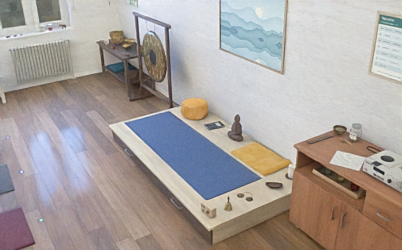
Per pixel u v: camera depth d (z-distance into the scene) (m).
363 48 2.967
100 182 4.148
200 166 3.989
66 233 3.461
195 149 4.289
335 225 2.952
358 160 2.879
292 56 3.637
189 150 4.274
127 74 6.011
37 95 6.353
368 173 2.729
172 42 5.577
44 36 6.549
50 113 5.720
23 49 6.452
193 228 3.485
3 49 6.293
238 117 4.386
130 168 4.373
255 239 3.340
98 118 5.527
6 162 4.545
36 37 6.489
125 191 3.997
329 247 3.069
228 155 4.161
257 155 4.126
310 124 3.660
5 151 4.773
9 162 4.544
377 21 2.786
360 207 2.756
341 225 2.849
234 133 4.449
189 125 4.808
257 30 3.950
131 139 4.536
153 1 5.761
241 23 4.139
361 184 2.625
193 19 4.946
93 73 7.210
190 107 4.860
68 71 6.872
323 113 3.486
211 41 4.726
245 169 3.917
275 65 3.855
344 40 3.097
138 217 3.635
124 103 5.963
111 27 7.085
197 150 4.270
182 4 5.082
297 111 3.766
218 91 4.874
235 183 3.713
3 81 6.469
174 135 4.584
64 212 3.721
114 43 6.490
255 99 4.280
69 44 6.726
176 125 4.808
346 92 3.211
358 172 2.745
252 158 4.076
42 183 4.154
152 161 4.106
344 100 3.249
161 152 4.253
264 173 3.809
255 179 3.761
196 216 3.325
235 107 4.646
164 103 5.919
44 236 3.431
